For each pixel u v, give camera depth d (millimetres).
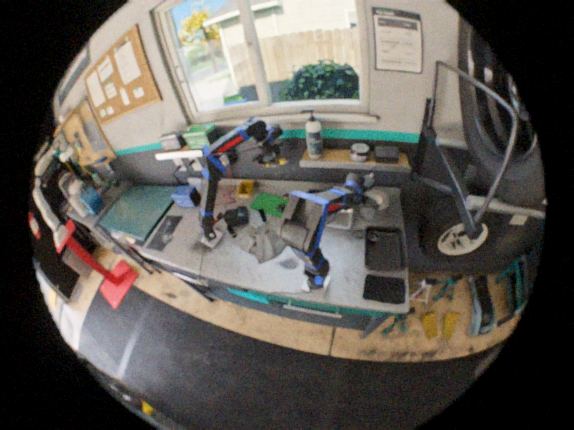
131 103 975
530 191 198
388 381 971
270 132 792
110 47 656
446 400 620
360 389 981
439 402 649
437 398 699
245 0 552
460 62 414
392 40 516
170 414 854
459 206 423
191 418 866
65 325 1290
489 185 386
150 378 1104
